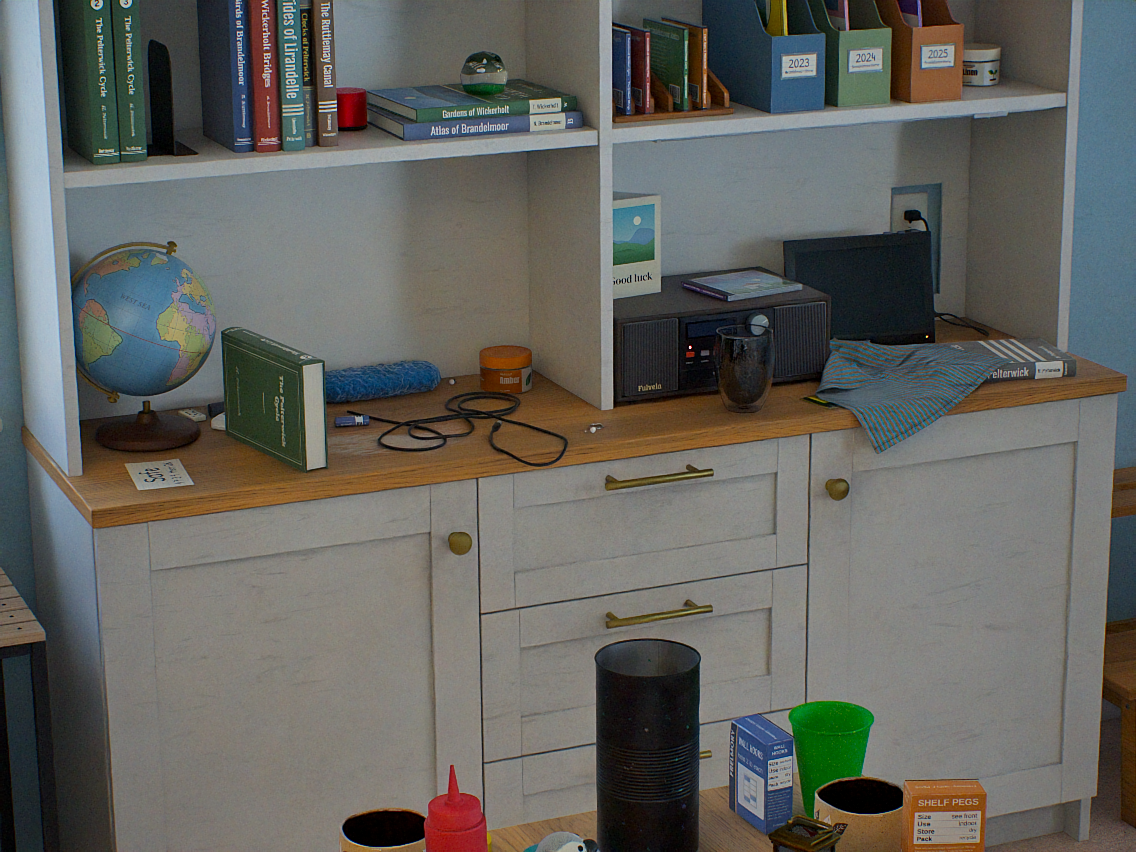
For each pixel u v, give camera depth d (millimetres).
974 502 4001
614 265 3947
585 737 3819
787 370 3969
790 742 2533
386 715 3687
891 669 4018
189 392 3888
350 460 3620
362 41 3858
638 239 3959
